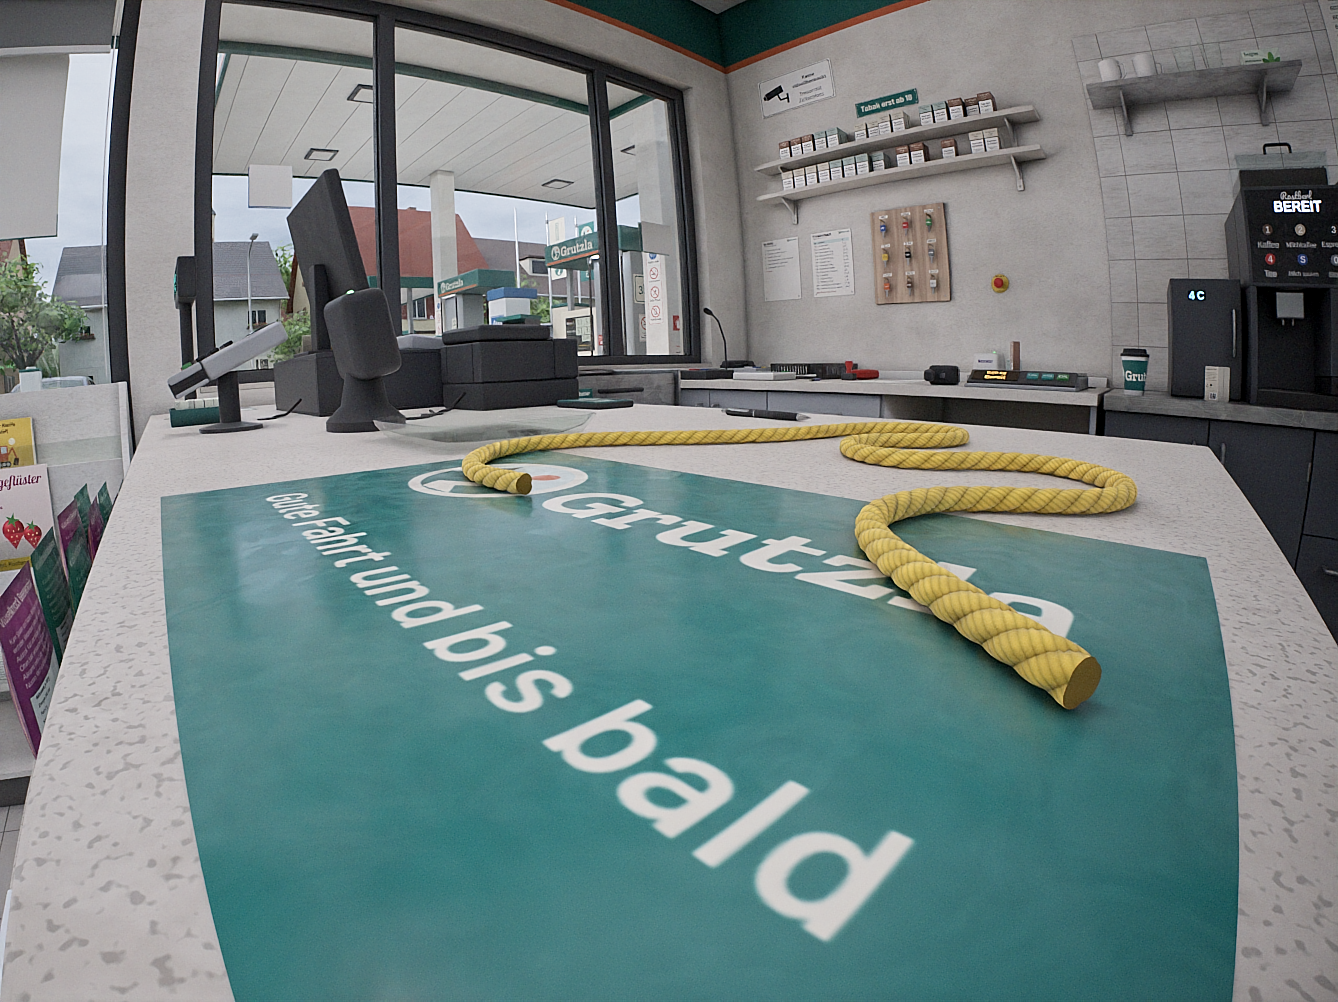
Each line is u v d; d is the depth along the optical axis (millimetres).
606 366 2381
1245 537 124
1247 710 53
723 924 55
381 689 118
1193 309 919
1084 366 1514
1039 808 58
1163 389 1257
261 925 57
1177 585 108
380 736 101
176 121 1477
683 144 2611
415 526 252
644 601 159
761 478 318
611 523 243
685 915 57
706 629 138
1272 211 634
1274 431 675
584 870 67
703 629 138
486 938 57
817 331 2507
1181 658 77
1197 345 924
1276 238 640
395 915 60
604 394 1925
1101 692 78
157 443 690
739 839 69
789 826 70
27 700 354
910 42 1817
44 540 526
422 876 67
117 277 1511
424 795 84
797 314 2587
